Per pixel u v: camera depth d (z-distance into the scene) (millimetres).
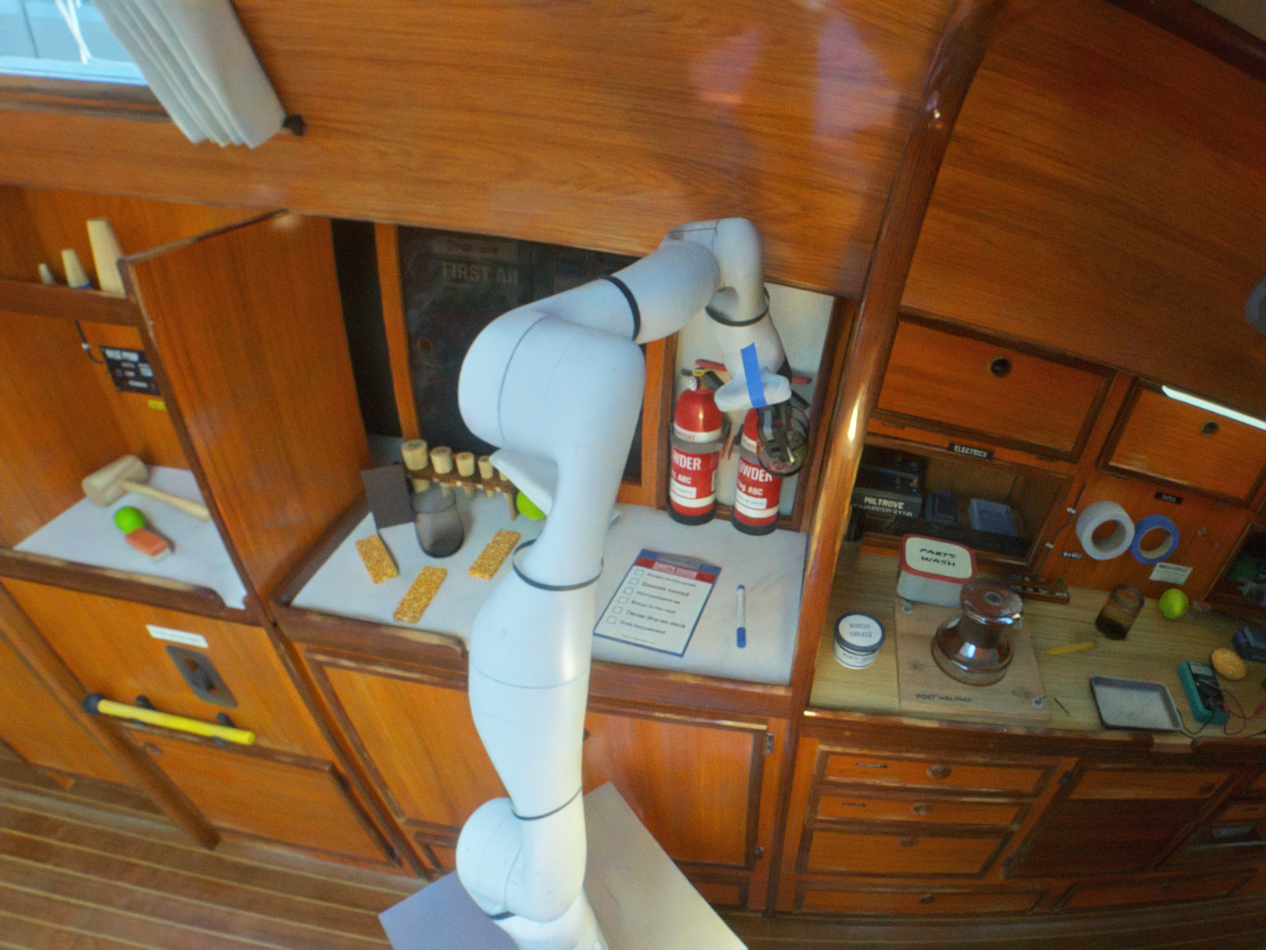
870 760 1047
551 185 604
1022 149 616
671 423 1027
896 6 464
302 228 572
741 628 980
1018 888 1480
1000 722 1100
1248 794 1371
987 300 839
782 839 1197
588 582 391
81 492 595
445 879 629
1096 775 1198
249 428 566
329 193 536
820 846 1209
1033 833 1298
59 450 546
